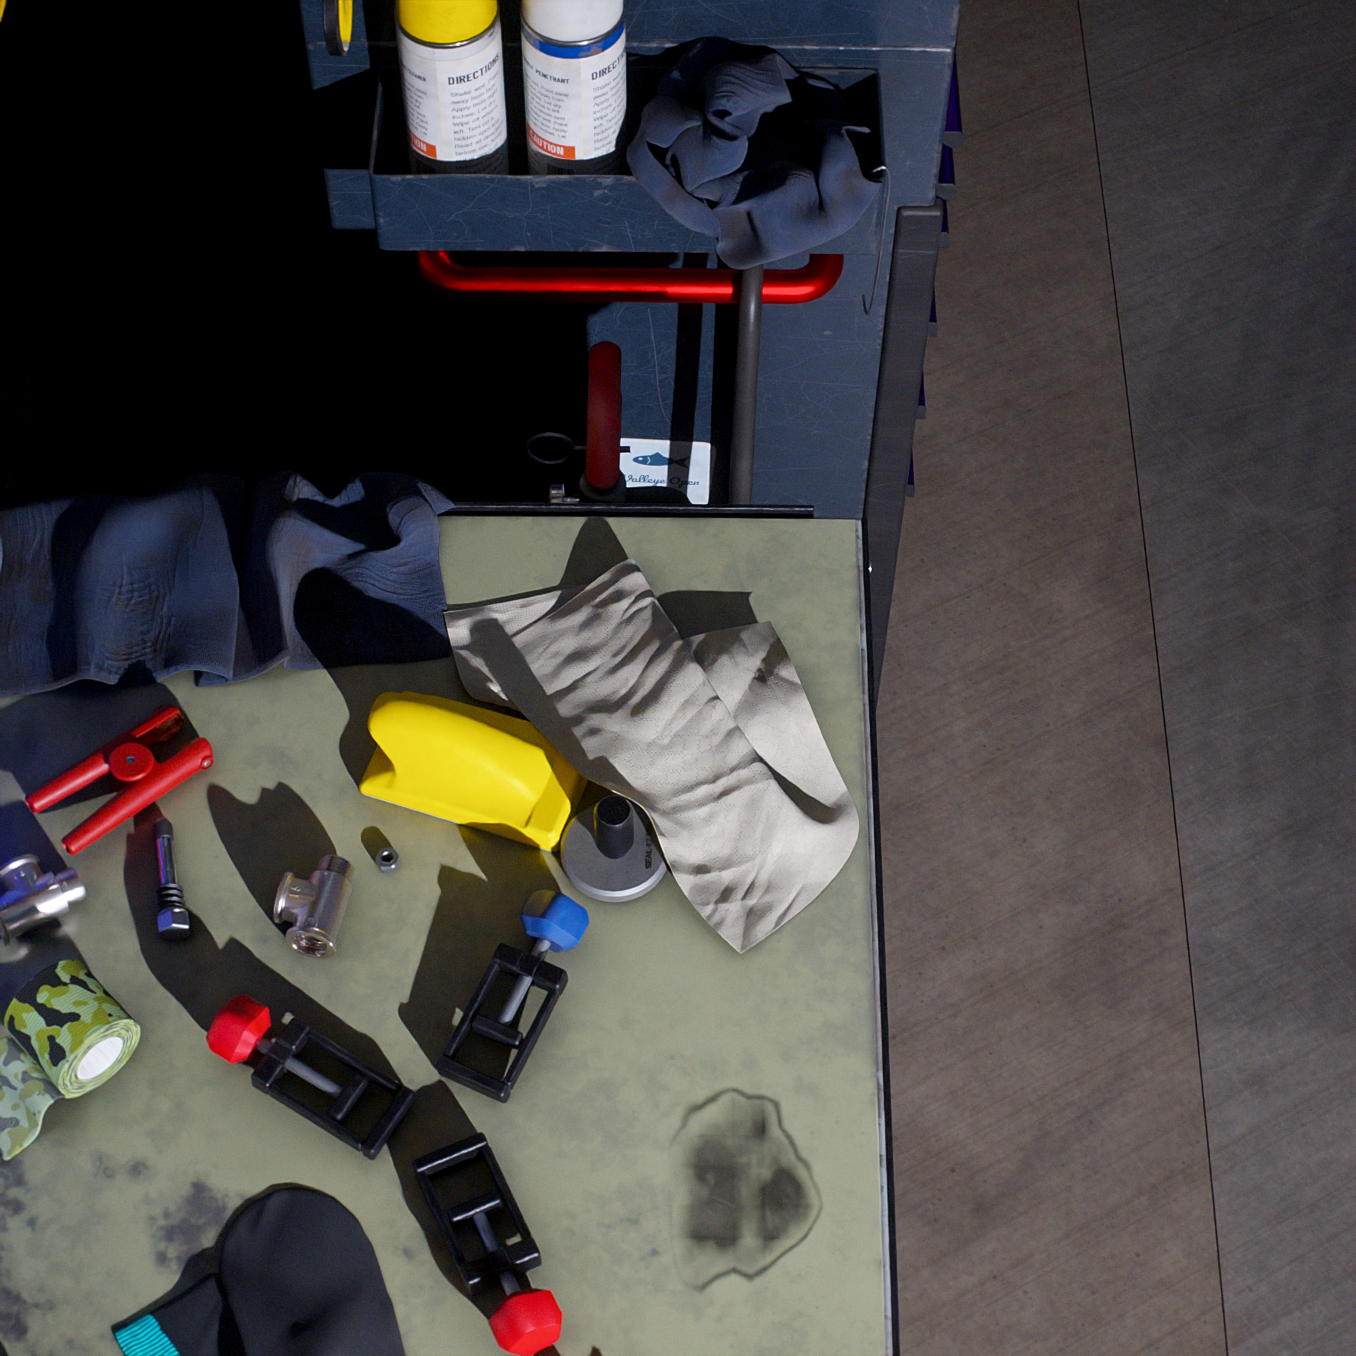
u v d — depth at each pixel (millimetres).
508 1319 1303
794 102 1752
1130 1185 2383
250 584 1569
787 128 1727
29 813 1493
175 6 3193
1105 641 2706
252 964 1444
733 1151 1390
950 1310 2315
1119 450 2842
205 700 1536
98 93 2903
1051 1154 2398
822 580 1591
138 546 1587
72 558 1576
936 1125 2412
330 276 2955
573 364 2010
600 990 1440
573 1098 1405
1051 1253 2346
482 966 1447
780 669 1532
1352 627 2722
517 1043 1405
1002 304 2951
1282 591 2745
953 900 2540
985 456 2833
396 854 1476
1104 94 3137
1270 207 3043
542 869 1480
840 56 1731
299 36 3165
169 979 1438
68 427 2796
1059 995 2487
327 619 1563
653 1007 1435
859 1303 1346
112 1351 1322
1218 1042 2462
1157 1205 2372
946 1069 2443
